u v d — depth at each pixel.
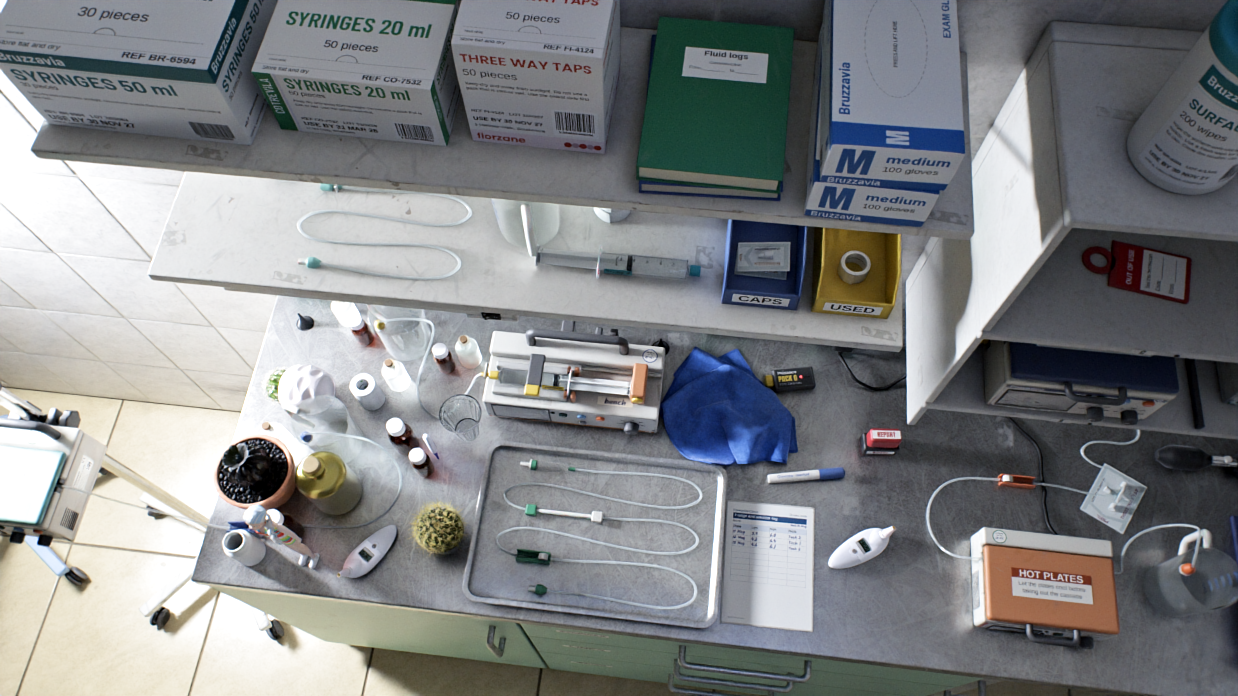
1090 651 1.565
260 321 2.128
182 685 2.431
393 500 1.700
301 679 2.430
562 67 0.963
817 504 1.679
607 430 1.746
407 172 1.082
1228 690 1.535
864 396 1.763
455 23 0.965
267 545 1.671
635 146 1.090
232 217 1.416
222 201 1.429
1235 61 0.829
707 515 1.672
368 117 1.066
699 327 1.323
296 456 1.739
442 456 1.732
